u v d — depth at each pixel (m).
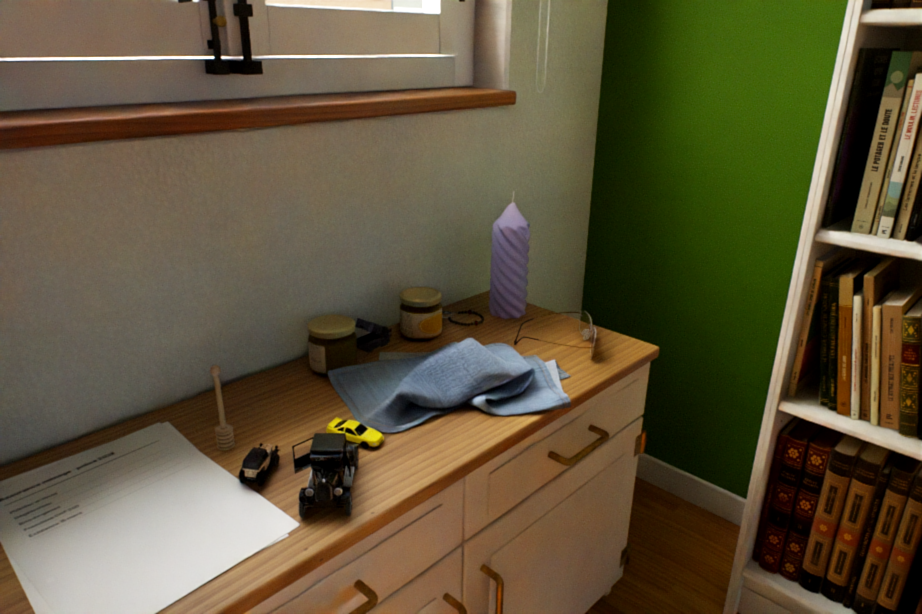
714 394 1.488
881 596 1.103
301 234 1.023
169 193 0.862
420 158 1.158
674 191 1.431
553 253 1.527
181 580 0.622
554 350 1.098
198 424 0.873
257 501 0.729
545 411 0.918
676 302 1.495
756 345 1.393
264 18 0.962
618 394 1.064
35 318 0.787
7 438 0.799
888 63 1.015
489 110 1.251
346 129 1.032
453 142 1.205
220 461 0.799
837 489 1.101
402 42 1.149
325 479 0.701
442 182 1.211
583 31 1.392
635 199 1.499
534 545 0.994
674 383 1.551
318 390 0.962
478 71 1.302
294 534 0.684
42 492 0.737
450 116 1.183
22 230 0.754
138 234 0.847
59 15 0.783
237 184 0.926
